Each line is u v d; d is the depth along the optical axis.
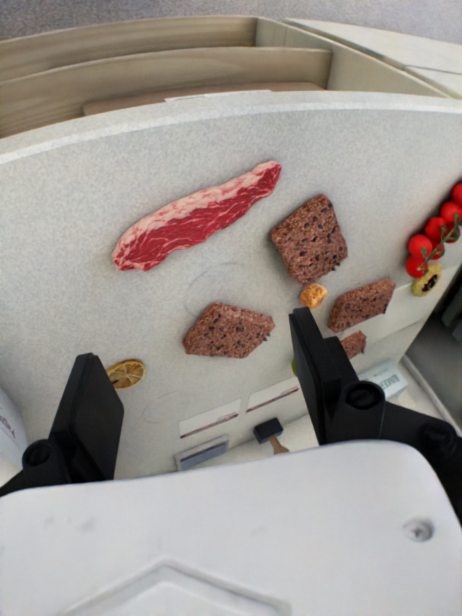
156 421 0.518
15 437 0.316
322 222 0.340
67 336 0.326
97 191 0.241
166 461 0.650
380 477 0.061
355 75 0.655
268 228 0.339
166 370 0.434
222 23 0.831
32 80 0.497
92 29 0.716
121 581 0.054
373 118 0.292
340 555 0.051
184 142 0.243
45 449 0.103
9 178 0.204
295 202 0.330
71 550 0.059
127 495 0.068
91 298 0.307
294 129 0.271
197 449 0.649
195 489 0.067
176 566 0.055
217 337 0.401
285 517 0.059
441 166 0.381
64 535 0.062
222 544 0.057
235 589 0.050
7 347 0.301
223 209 0.287
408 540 0.050
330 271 0.405
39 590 0.052
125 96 0.590
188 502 0.065
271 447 0.747
